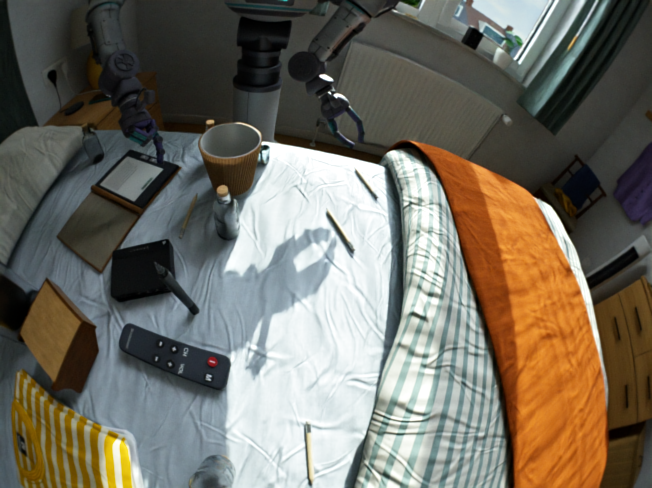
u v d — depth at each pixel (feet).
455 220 1.307
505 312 1.106
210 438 0.681
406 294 1.008
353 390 0.958
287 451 0.738
